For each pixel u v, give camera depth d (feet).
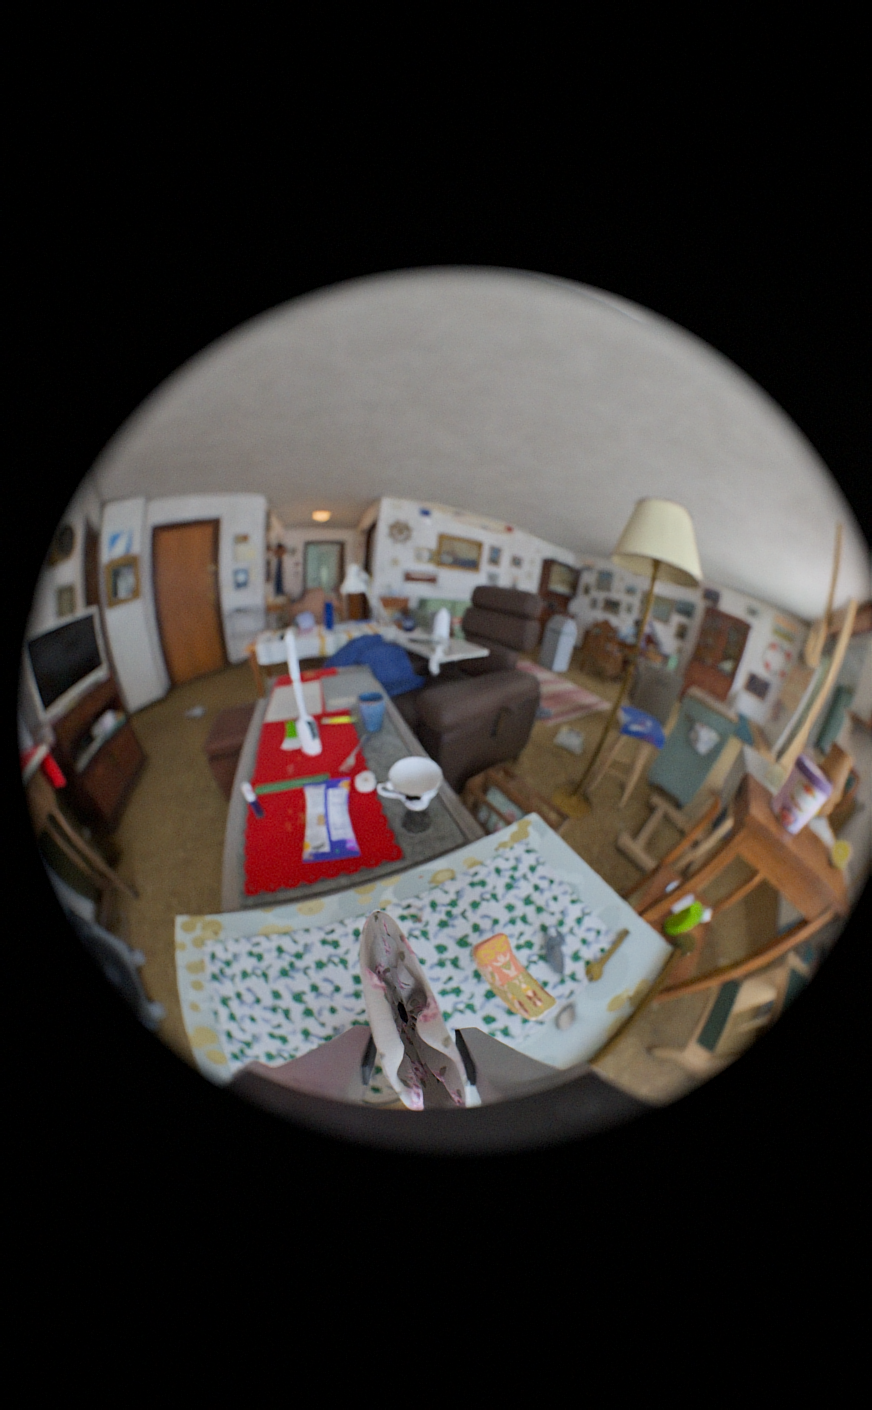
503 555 13.926
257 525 6.788
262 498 6.233
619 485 4.707
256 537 7.058
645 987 0.418
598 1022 0.345
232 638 7.744
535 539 14.377
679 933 1.232
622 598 14.540
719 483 2.005
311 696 2.862
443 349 1.094
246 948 0.447
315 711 2.564
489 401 2.544
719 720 3.181
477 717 3.178
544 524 11.363
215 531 5.189
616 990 0.452
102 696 1.391
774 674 6.119
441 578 12.833
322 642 4.357
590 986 0.500
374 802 1.647
